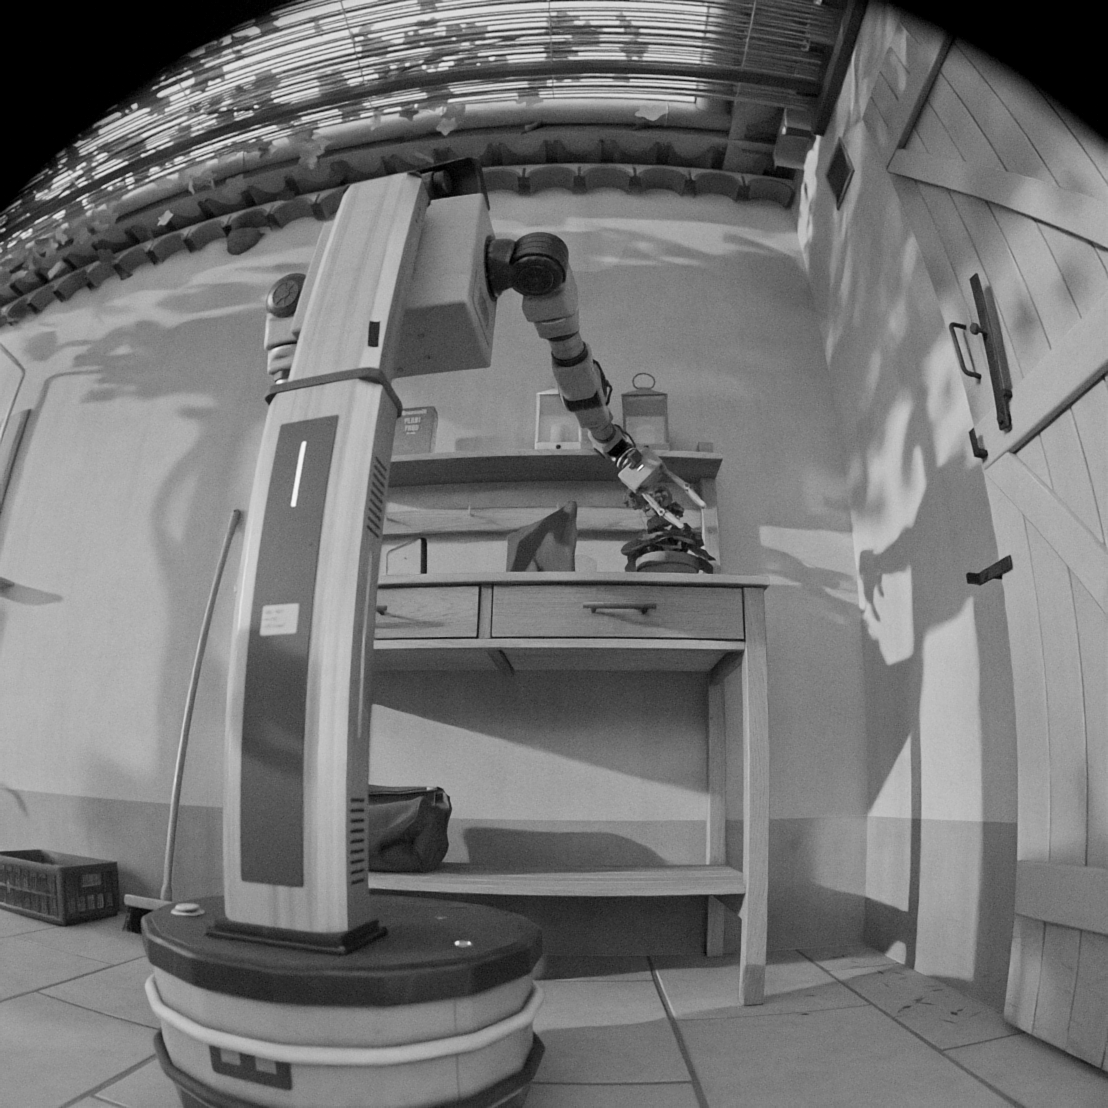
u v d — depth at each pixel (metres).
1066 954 0.813
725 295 2.019
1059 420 0.805
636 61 1.399
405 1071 0.615
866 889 1.808
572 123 1.815
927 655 1.473
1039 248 0.724
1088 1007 0.732
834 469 1.947
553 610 1.381
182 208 1.881
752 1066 0.969
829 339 1.932
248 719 0.689
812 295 2.024
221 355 2.006
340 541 0.710
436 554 1.914
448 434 1.956
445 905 1.009
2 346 1.758
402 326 0.912
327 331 0.758
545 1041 1.111
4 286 1.742
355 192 0.793
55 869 1.458
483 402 1.968
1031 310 0.803
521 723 1.864
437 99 1.526
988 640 1.194
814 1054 0.994
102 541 1.931
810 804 1.841
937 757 1.422
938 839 1.397
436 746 1.857
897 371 1.480
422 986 0.627
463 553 1.915
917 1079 0.832
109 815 1.831
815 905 1.810
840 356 1.859
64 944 1.289
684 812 1.839
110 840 1.822
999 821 1.144
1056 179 0.607
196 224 1.981
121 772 1.846
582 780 1.848
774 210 2.075
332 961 0.619
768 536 1.921
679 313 2.008
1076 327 0.680
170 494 1.945
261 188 1.915
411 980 0.620
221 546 1.922
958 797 1.317
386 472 0.791
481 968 0.676
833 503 1.934
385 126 1.715
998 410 0.928
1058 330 0.747
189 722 1.698
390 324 0.785
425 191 0.835
